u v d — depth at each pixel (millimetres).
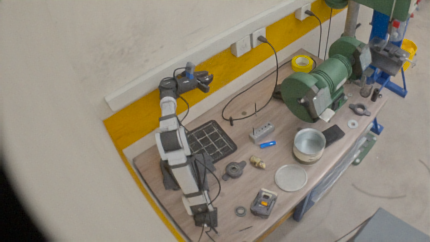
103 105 859
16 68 156
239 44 1226
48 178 121
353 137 1178
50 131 189
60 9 605
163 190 951
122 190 398
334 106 1253
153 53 954
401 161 1925
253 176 1034
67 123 287
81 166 236
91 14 701
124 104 891
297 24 1589
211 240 793
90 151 343
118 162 620
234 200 941
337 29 2030
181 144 713
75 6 645
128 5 795
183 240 680
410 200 1618
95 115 738
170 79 947
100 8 718
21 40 201
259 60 1469
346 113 1297
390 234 722
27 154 107
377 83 2689
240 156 1113
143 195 655
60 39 640
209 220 799
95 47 756
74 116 367
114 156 617
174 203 908
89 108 668
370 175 1858
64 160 186
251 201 940
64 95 364
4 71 122
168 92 877
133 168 978
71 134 277
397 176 1816
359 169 1914
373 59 1481
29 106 157
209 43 1103
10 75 134
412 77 2741
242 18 1232
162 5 898
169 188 952
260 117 1290
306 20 1643
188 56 1043
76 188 171
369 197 1702
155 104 1060
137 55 903
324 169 1052
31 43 250
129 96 897
